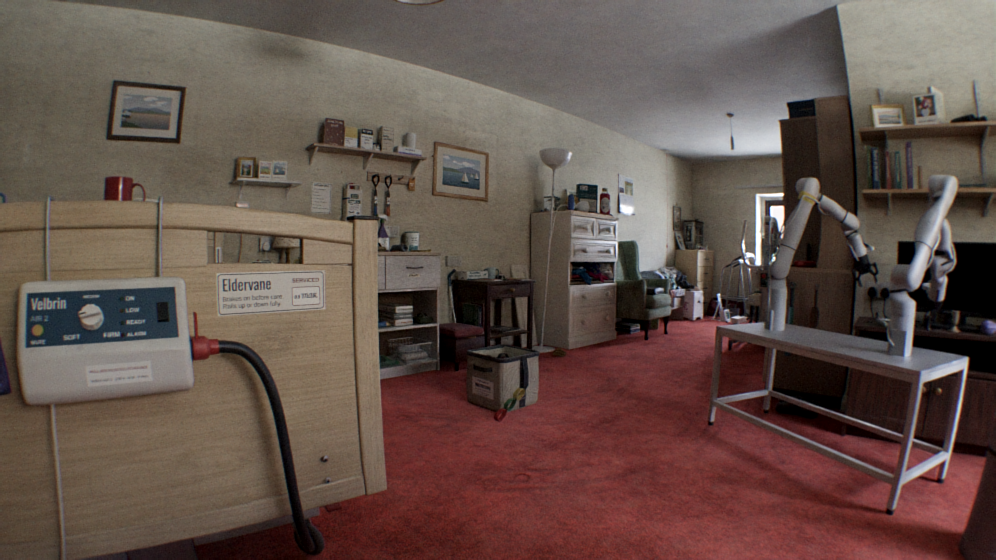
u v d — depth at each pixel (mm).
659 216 6115
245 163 2504
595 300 4300
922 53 1639
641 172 5737
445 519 1334
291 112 2742
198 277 673
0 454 430
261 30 2513
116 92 1943
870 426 1543
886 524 1044
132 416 594
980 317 1395
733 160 6302
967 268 1448
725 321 5687
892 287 1302
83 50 1767
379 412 925
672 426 2121
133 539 572
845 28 1925
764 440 1846
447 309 3748
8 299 451
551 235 4035
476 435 2062
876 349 1391
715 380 2079
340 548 1129
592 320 4285
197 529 657
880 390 1637
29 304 435
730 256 6451
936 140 1659
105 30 1834
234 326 721
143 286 563
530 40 2940
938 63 1586
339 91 2962
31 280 477
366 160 3107
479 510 1398
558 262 4107
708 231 6701
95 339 489
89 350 478
